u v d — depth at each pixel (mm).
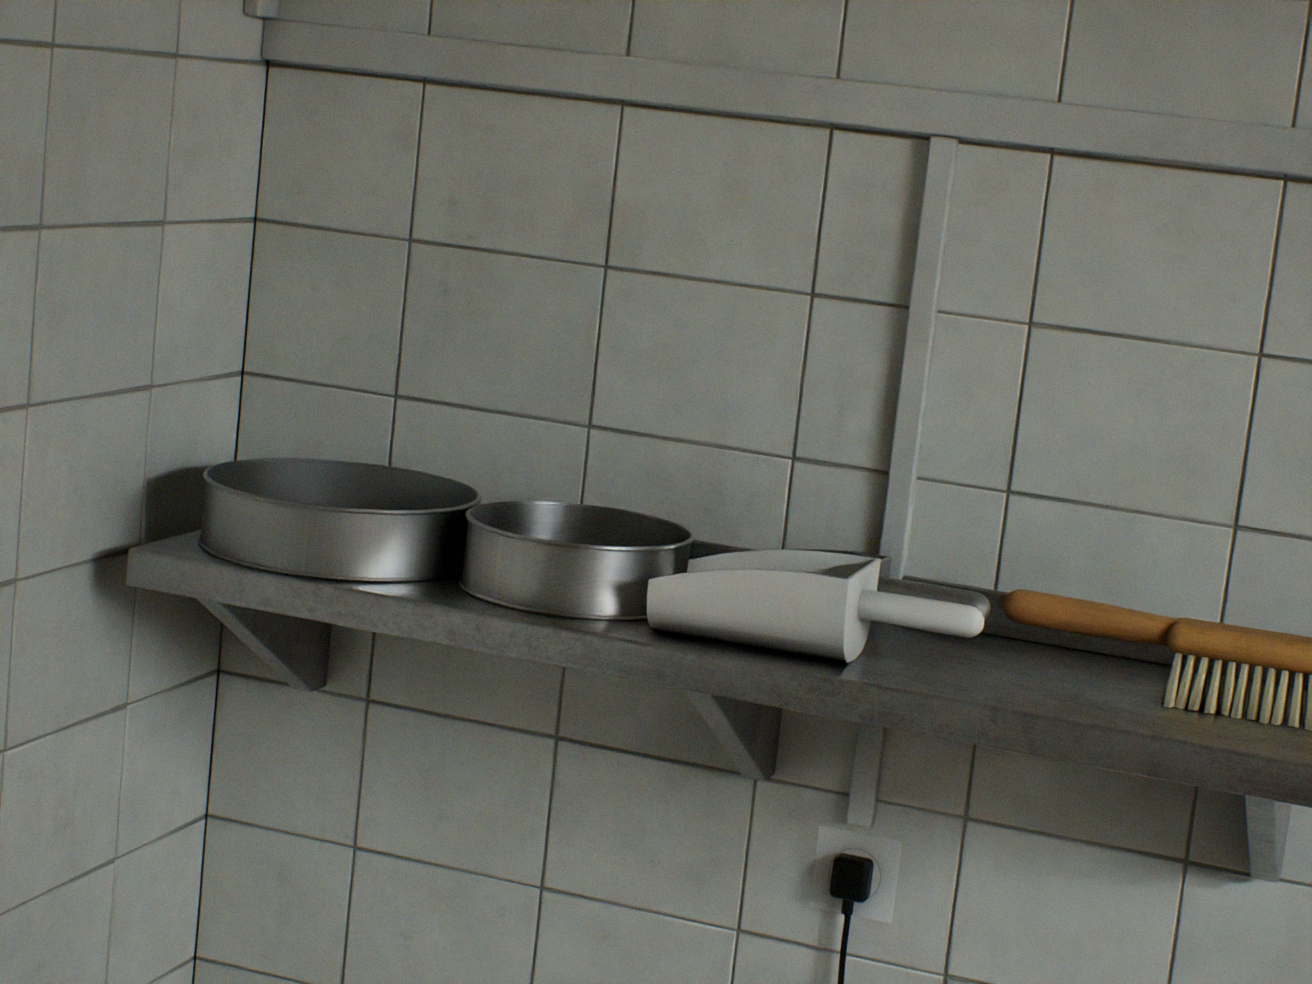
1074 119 2185
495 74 2354
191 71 2313
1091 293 2215
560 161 2362
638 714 2400
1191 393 2197
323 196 2445
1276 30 2139
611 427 2376
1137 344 2207
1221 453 2195
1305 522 2178
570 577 2146
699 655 2074
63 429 2199
